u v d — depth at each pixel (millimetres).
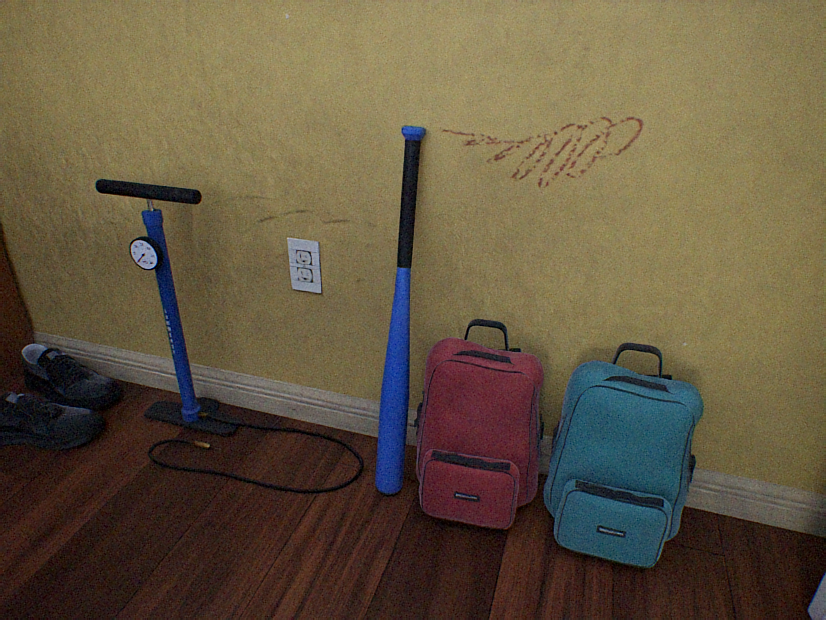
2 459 1279
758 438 1081
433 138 1025
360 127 1057
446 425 1073
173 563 1048
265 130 1118
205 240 1277
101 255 1392
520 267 1079
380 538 1100
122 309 1450
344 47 1004
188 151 1192
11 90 1263
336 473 1250
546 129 961
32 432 1306
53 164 1316
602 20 870
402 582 1018
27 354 1510
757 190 905
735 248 951
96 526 1119
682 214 953
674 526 1045
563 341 1118
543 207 1018
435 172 1051
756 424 1070
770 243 932
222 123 1140
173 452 1303
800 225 907
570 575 1033
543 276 1073
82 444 1324
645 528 968
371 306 1218
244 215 1217
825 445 1047
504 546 1087
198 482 1223
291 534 1107
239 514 1148
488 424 1052
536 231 1041
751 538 1109
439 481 1059
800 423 1044
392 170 1074
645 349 968
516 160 998
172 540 1092
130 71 1153
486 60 944
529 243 1054
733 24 824
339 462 1280
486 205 1048
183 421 1380
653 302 1031
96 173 1290
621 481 1008
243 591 999
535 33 905
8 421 1297
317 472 1252
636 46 871
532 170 997
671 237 974
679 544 1095
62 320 1537
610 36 876
